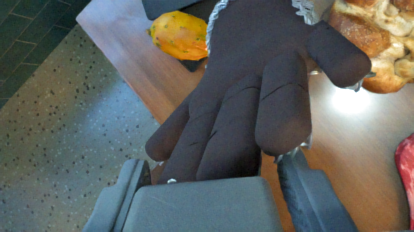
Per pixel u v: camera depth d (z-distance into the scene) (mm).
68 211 1545
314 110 523
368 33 437
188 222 75
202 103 262
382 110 497
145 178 177
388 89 468
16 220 1625
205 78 298
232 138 171
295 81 185
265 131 157
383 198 498
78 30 1517
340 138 513
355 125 507
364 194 505
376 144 500
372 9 453
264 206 78
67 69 1536
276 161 164
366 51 445
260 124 164
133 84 608
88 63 1506
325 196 138
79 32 1516
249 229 71
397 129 492
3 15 1223
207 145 191
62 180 1552
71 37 1528
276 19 298
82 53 1514
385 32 440
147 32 546
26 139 1603
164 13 567
